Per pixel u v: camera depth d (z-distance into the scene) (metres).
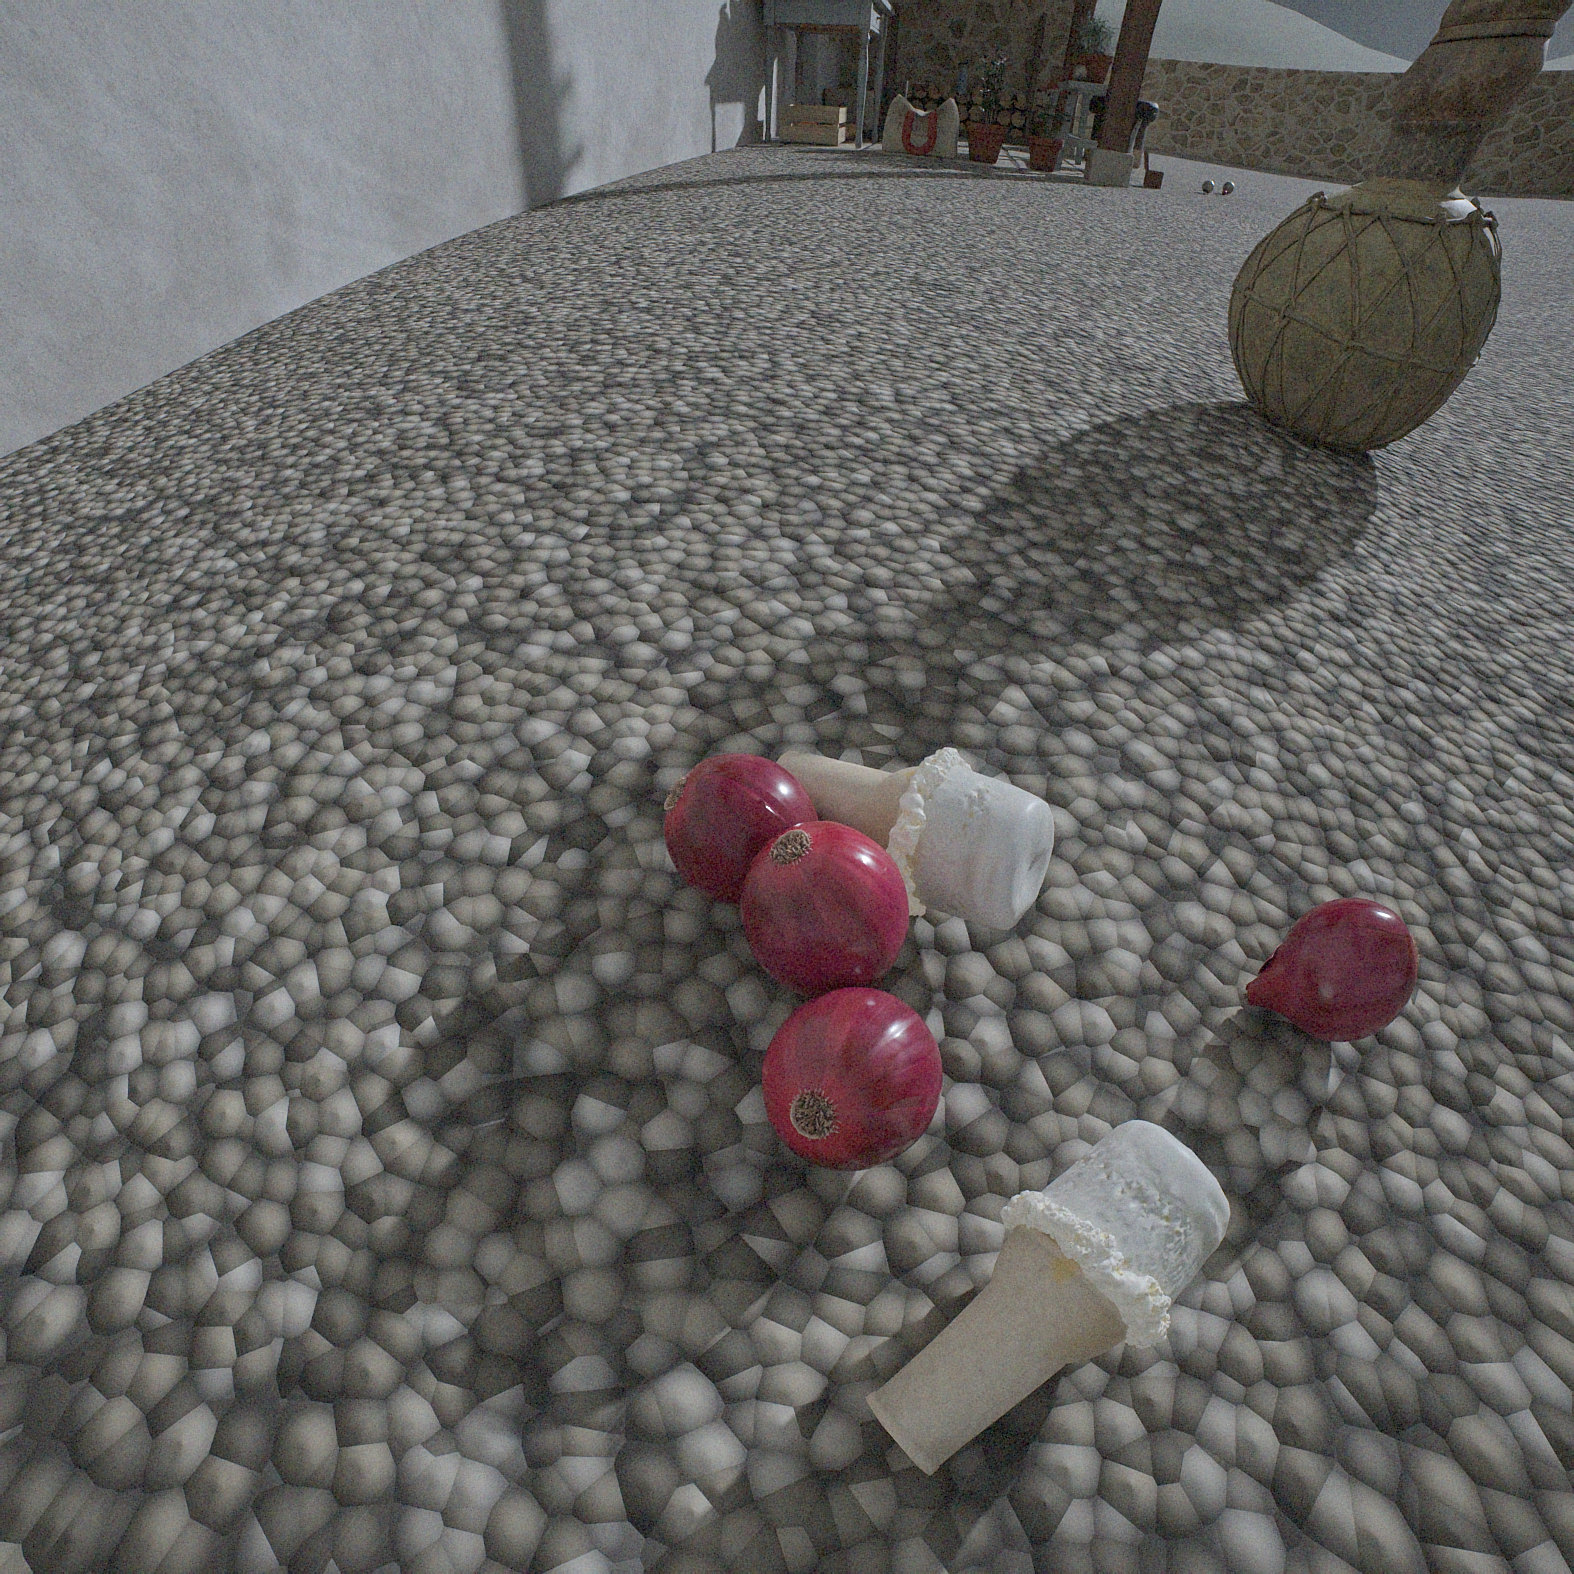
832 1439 0.225
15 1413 0.213
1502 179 8.924
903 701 0.476
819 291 1.152
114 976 0.331
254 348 1.053
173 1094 0.295
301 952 0.349
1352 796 0.432
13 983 0.323
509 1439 0.221
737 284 1.174
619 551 0.585
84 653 0.511
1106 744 0.456
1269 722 0.476
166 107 0.898
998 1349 0.210
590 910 0.372
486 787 0.423
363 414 0.804
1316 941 0.302
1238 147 9.385
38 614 0.550
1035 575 0.579
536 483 0.664
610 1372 0.239
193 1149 0.279
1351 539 0.677
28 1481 0.203
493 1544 0.199
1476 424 1.024
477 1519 0.203
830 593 0.551
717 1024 0.335
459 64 1.439
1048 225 1.953
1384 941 0.284
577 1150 0.296
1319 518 0.702
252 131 1.025
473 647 0.506
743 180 2.300
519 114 1.706
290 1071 0.309
